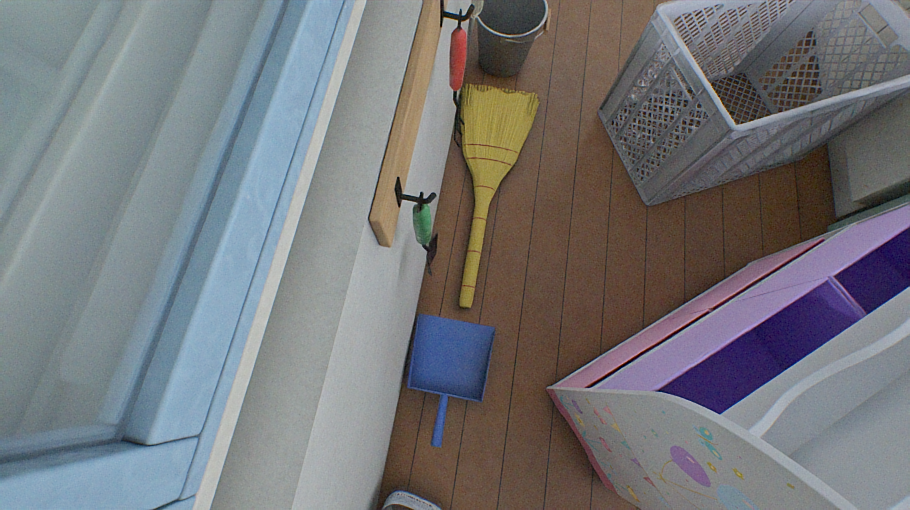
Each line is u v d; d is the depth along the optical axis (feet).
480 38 4.316
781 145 3.770
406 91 1.549
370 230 1.471
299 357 1.240
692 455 1.753
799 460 1.556
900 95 3.434
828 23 4.675
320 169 1.433
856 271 2.834
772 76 4.673
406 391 3.672
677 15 3.431
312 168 1.255
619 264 4.014
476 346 3.781
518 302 3.908
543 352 3.766
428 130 2.543
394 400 3.328
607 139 4.440
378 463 2.977
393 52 1.585
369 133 1.476
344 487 1.829
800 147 4.047
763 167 4.313
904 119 3.482
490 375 3.708
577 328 3.830
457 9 2.964
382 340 2.177
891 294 2.784
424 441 3.547
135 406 0.764
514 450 3.520
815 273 2.295
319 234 1.360
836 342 1.736
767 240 4.078
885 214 2.733
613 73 4.702
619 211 4.184
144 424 0.755
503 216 4.177
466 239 4.104
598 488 3.428
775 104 4.559
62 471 0.575
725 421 1.453
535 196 4.242
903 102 3.515
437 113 2.853
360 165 1.437
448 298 3.925
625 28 4.898
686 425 1.673
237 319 0.969
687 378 2.629
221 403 0.963
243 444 1.168
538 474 3.463
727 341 2.005
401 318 2.840
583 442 3.373
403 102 1.534
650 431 2.031
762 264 3.559
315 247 1.346
